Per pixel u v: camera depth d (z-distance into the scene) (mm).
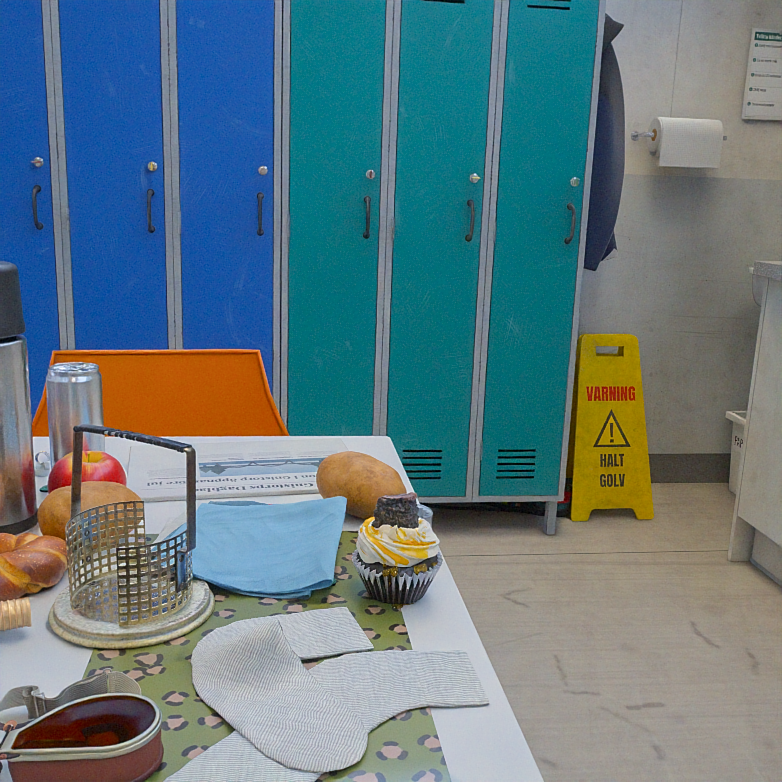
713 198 3133
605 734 1791
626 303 3186
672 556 2691
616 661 2073
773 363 2441
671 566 2618
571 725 1818
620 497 2971
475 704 602
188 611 692
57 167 2369
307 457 1116
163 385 1459
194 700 594
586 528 2892
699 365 3278
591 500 2954
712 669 2053
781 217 3182
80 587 723
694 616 2310
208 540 817
